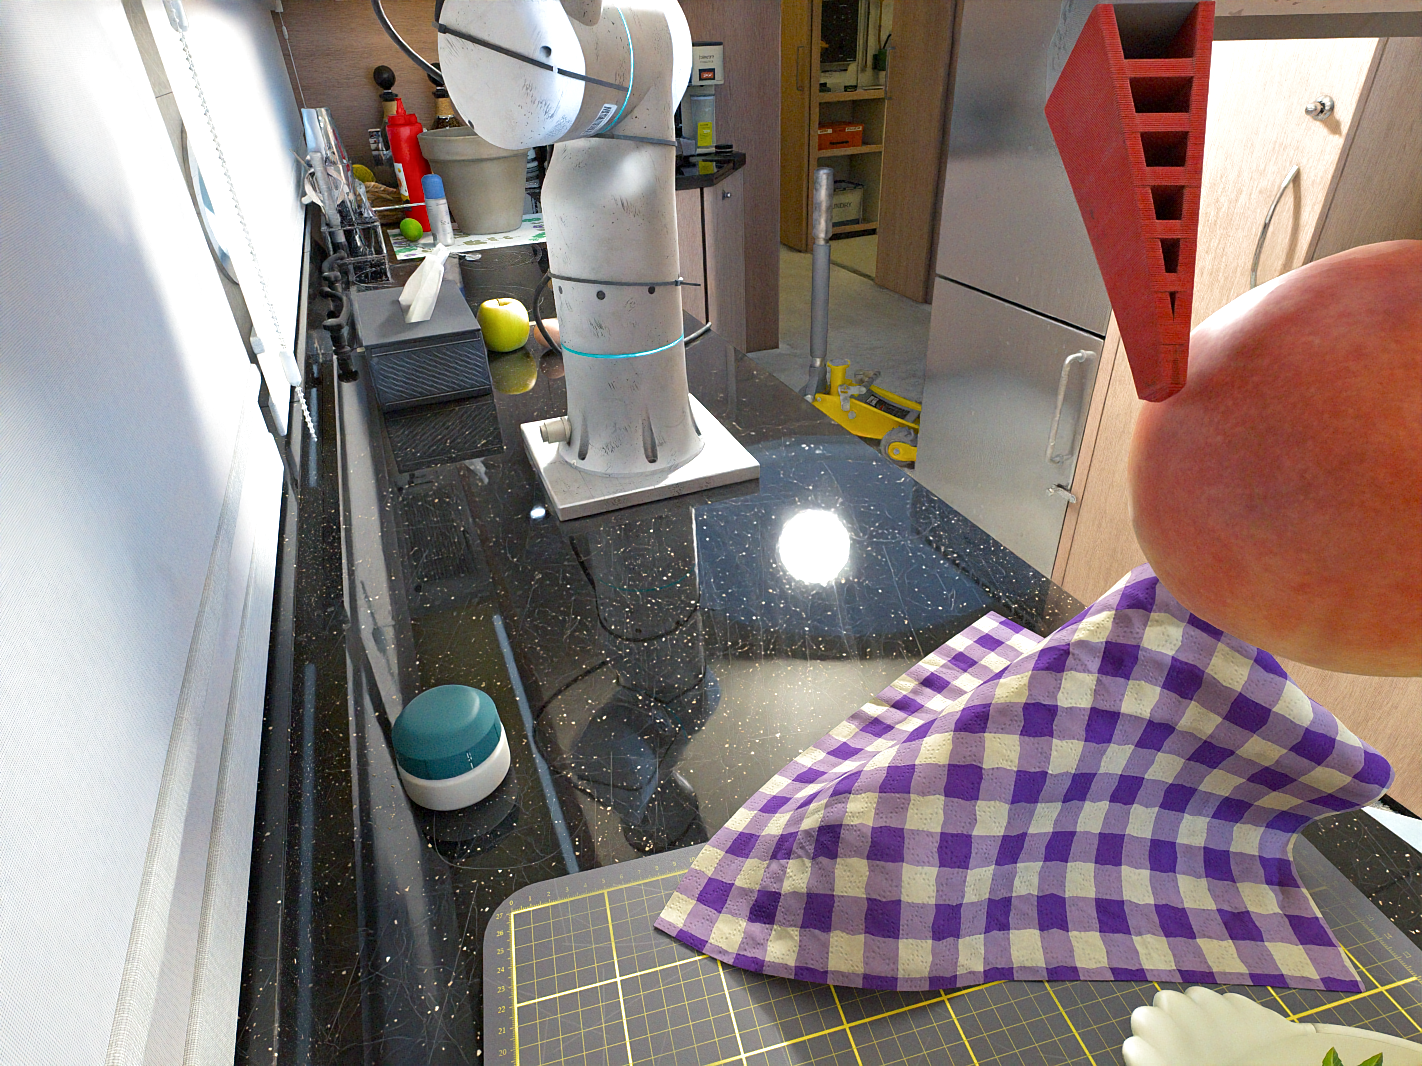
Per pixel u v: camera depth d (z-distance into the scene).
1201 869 0.432
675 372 0.810
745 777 0.510
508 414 1.007
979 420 2.160
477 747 0.482
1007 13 1.752
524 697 0.578
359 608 0.675
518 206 1.908
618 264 0.725
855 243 5.538
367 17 2.582
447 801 0.488
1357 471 0.126
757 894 0.423
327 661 0.619
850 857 0.396
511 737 0.546
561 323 0.784
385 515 0.805
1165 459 0.153
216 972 0.309
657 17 0.669
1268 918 0.415
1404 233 1.374
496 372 1.134
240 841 0.371
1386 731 1.473
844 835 0.403
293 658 0.517
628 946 0.415
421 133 1.845
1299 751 0.391
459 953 0.419
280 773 0.434
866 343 3.830
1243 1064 0.318
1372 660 0.141
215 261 0.863
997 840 0.395
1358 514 0.127
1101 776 0.412
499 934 0.423
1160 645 0.397
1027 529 2.084
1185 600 0.163
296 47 2.549
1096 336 1.744
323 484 0.866
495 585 0.696
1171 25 0.147
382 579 0.710
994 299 2.000
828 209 2.579
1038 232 1.816
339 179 1.748
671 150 0.721
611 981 0.400
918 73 3.883
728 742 0.535
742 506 0.795
